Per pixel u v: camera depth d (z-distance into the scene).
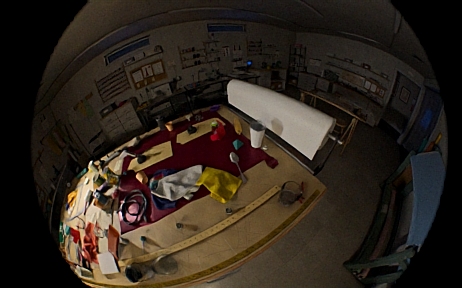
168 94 2.289
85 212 0.309
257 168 0.612
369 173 1.311
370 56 1.531
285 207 0.449
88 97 1.228
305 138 0.544
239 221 0.424
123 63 1.497
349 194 1.173
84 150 1.607
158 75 2.186
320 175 1.482
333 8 0.668
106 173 0.490
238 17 1.986
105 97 1.562
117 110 1.687
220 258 0.315
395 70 0.972
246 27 2.464
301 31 2.918
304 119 0.517
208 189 0.536
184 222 0.418
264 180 0.557
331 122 0.430
